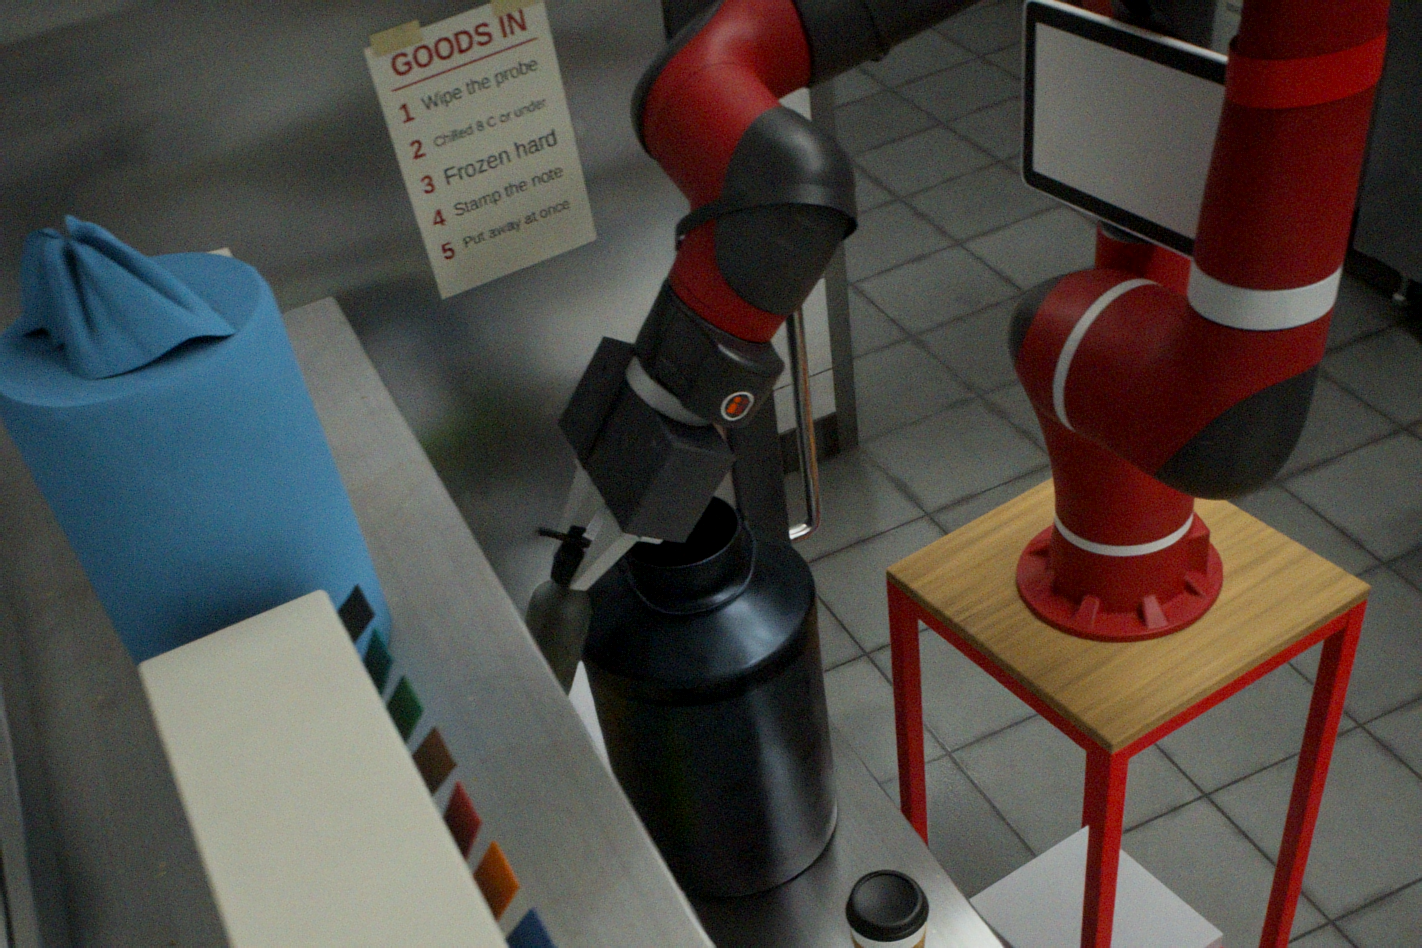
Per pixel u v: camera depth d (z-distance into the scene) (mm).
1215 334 1146
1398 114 2958
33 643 845
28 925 642
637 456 1061
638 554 1322
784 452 3192
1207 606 1548
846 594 2940
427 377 1363
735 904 1367
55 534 915
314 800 599
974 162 4023
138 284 633
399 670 778
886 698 2732
